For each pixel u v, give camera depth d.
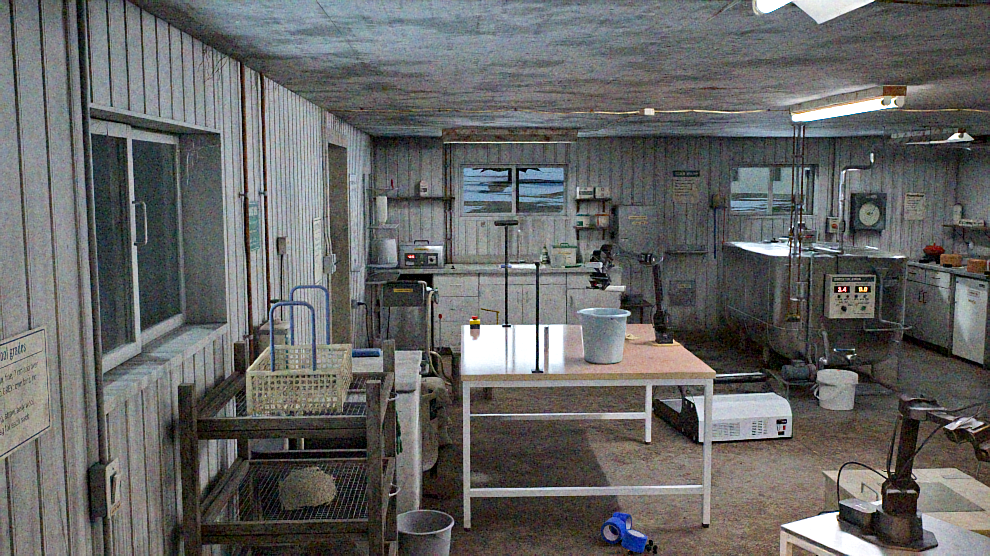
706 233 9.958
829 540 2.651
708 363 8.938
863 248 8.594
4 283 1.641
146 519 2.394
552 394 7.669
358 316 7.936
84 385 1.992
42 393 1.774
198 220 3.202
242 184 3.518
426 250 9.238
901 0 2.297
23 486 1.708
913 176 10.008
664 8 2.391
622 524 4.540
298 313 4.818
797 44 3.034
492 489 4.685
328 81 4.153
